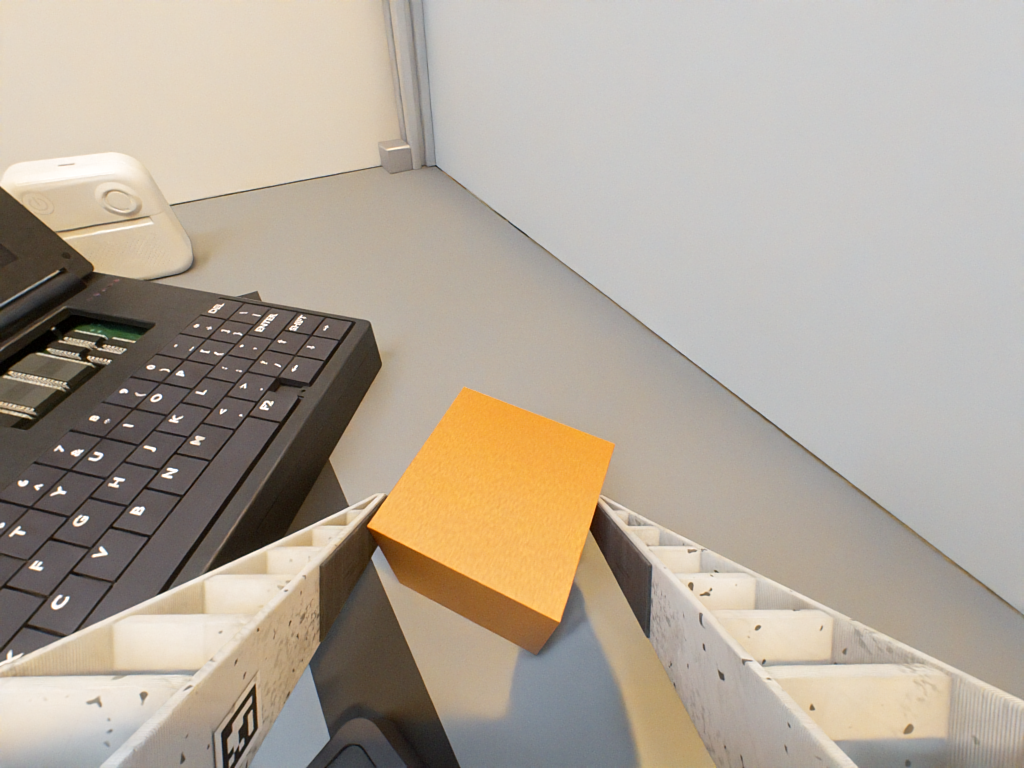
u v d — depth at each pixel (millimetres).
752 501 220
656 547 113
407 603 178
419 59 413
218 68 356
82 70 314
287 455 185
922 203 162
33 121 317
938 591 194
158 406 194
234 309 244
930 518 204
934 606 189
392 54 413
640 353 293
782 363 236
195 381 206
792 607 88
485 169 410
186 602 86
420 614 176
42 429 184
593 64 260
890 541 209
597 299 333
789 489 226
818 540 208
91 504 162
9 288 222
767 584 93
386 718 152
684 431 249
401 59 404
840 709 64
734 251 233
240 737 68
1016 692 169
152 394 199
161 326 232
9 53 291
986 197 148
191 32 334
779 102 187
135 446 180
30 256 231
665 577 96
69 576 144
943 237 161
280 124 406
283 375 211
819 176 186
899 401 195
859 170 174
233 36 349
